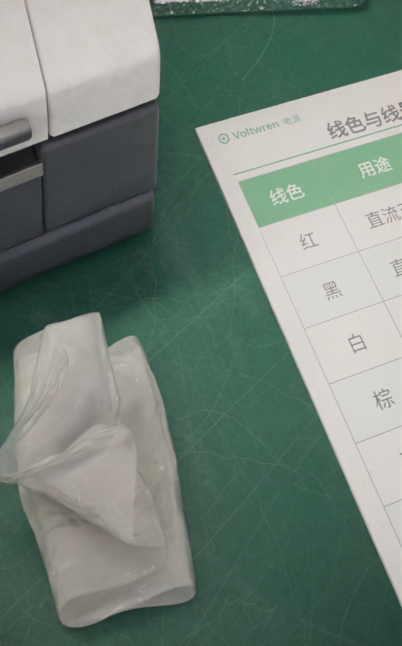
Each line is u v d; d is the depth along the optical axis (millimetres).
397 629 481
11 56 493
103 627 474
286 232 600
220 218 606
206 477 517
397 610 486
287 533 503
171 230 599
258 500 512
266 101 660
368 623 482
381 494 515
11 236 539
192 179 621
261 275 583
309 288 580
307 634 477
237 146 634
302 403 543
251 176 622
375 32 701
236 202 610
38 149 521
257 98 661
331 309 573
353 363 555
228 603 483
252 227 601
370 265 591
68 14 502
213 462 522
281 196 615
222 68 673
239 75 671
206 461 522
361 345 562
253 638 475
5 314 562
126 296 573
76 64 504
